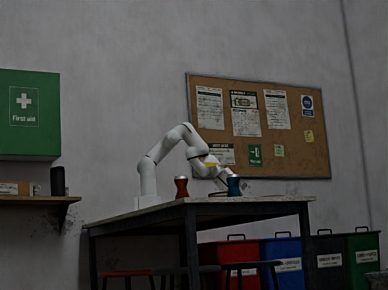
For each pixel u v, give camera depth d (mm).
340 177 4631
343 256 4020
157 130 3922
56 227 3455
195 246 2440
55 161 3538
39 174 3472
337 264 3979
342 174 4648
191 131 3172
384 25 4628
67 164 3571
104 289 3131
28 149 3297
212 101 4162
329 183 4561
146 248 3709
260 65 4465
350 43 4970
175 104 4030
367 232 4156
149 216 2777
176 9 4198
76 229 3513
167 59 4074
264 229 4174
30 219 3388
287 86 4531
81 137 3652
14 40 3560
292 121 4483
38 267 3351
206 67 4218
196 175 3972
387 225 4535
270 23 4606
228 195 2650
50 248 3410
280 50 4596
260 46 4505
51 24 3704
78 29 3790
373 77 4729
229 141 4163
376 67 4701
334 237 4006
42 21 3677
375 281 2761
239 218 3209
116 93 3831
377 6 4696
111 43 3888
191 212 2464
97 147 3690
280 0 4714
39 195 3265
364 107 4810
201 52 4225
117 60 3884
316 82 4714
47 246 3404
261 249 3765
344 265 4014
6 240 3292
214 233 3970
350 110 4841
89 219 3567
